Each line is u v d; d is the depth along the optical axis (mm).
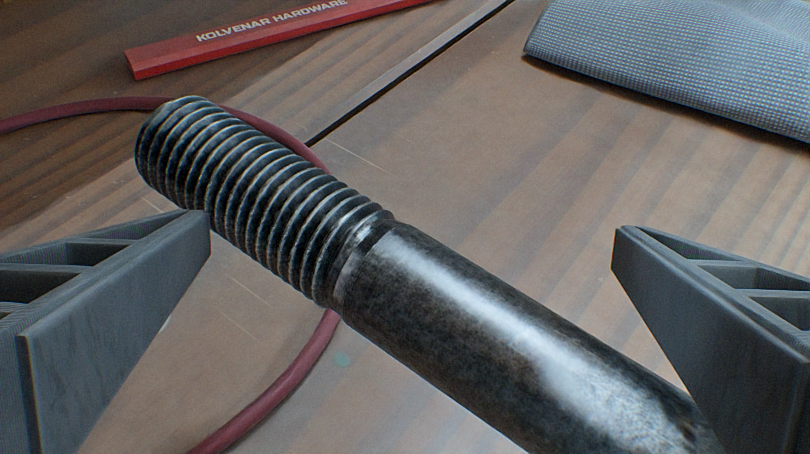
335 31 297
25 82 265
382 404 178
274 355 187
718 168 246
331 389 181
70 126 248
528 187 236
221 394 179
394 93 269
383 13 306
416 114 260
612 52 271
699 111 268
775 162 249
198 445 164
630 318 200
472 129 256
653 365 189
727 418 76
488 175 239
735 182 241
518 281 208
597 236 221
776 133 261
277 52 285
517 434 98
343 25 301
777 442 66
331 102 263
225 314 195
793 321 81
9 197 223
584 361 96
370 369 185
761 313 73
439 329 101
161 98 253
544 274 210
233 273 206
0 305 67
